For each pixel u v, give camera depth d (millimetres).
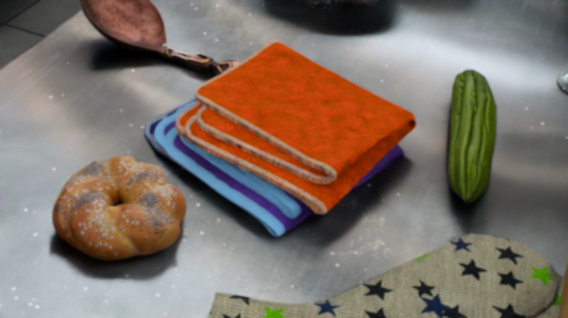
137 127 664
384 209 614
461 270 561
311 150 603
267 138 611
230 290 533
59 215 543
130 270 538
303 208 583
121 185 570
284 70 689
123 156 589
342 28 834
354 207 612
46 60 730
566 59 830
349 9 870
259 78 675
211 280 538
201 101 644
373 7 879
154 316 509
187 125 627
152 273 538
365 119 642
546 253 593
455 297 540
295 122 630
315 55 785
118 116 674
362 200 619
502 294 547
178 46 773
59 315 502
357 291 538
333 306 524
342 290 543
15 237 552
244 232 578
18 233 555
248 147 605
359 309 523
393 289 541
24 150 626
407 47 816
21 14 2641
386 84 756
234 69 687
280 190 589
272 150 605
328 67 770
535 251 589
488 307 536
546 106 754
